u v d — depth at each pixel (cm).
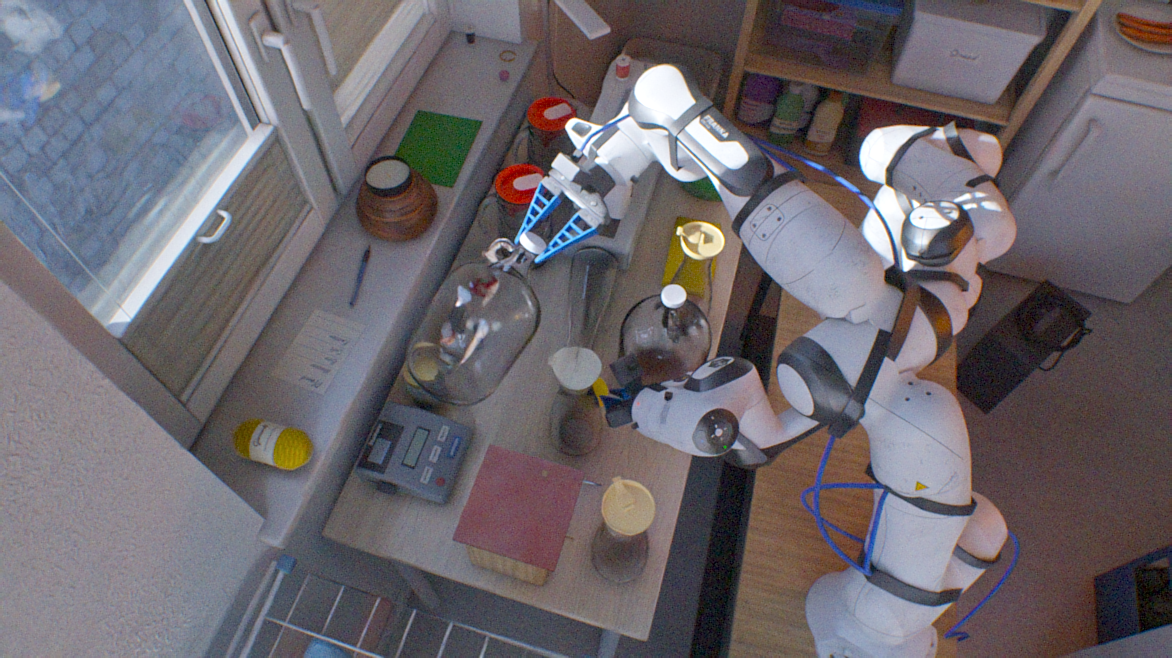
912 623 90.4
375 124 147.0
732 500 195.7
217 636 107.4
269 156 117.9
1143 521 208.1
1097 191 212.3
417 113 160.5
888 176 133.9
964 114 225.9
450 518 131.5
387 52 150.2
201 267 108.7
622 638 191.3
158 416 105.9
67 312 85.4
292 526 113.7
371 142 147.3
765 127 278.1
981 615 194.5
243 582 111.1
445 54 171.5
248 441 113.0
